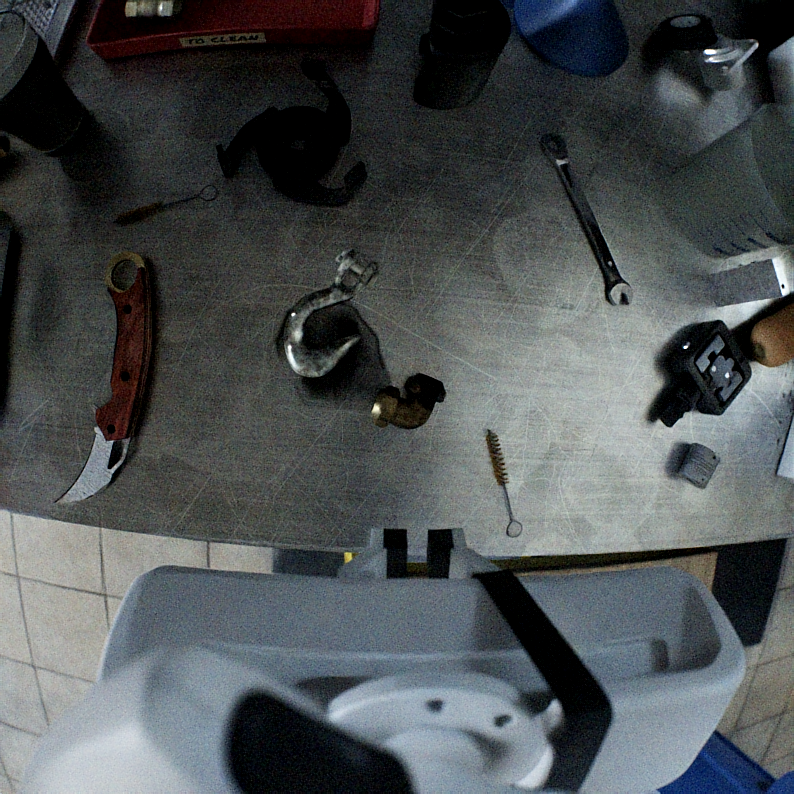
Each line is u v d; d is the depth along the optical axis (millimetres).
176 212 393
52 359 388
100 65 376
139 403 390
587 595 166
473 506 426
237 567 1284
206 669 61
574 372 429
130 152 386
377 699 116
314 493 414
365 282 392
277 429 409
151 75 383
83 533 1240
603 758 115
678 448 443
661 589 165
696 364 410
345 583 174
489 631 152
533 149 418
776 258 344
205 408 403
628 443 437
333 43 390
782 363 414
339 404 413
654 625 148
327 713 122
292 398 409
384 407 389
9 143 361
